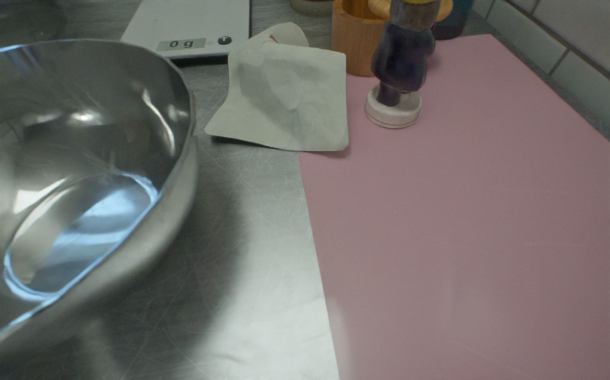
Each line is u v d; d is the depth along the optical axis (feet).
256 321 0.612
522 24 1.256
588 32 1.005
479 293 0.633
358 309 0.619
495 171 0.833
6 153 0.777
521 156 0.864
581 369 0.547
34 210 0.776
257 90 0.963
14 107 0.767
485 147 0.889
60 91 0.793
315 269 0.676
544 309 0.611
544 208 0.756
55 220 0.756
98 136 0.850
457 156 0.870
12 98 0.758
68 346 0.592
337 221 0.747
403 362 0.560
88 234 0.730
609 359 0.555
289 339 0.590
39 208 0.780
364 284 0.650
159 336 0.599
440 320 0.603
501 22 1.365
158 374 0.559
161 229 0.480
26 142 0.799
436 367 0.554
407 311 0.615
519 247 0.694
